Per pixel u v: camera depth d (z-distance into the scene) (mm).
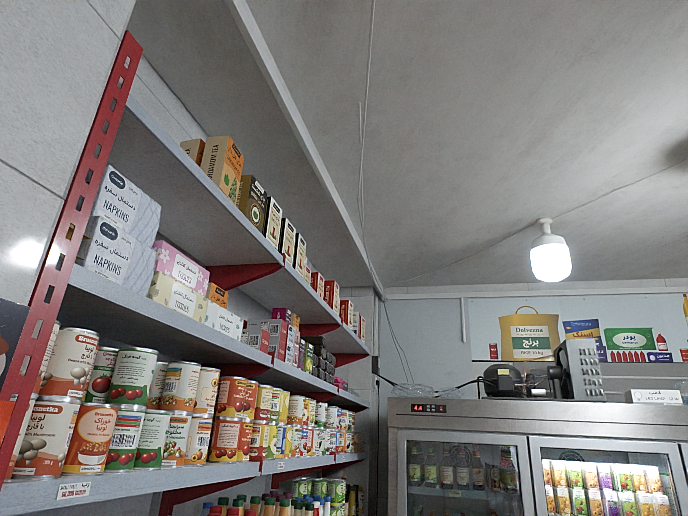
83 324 962
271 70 1332
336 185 2118
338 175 2037
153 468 841
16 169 579
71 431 672
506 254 2778
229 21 1205
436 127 1693
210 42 1273
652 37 1280
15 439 556
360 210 2338
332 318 2170
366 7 1237
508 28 1277
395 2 1219
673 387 2743
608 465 2148
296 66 1448
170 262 932
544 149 1784
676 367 2782
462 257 2858
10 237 565
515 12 1228
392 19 1268
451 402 2301
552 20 1246
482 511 2627
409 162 1914
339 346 2826
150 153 941
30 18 609
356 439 2532
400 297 3406
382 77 1473
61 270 634
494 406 2244
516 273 3073
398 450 2266
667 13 1208
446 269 3069
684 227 2334
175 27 1232
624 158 1813
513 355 3055
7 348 536
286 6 1247
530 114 1601
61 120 650
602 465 2153
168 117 1439
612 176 1935
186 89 1454
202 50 1302
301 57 1412
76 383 682
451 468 2280
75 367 684
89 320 921
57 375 666
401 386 2879
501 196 2136
